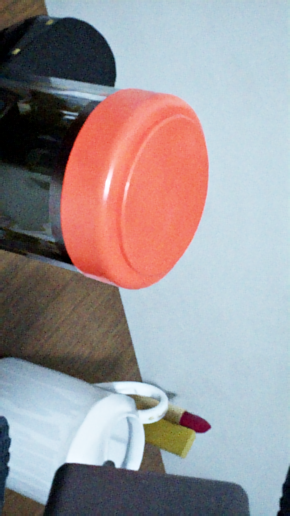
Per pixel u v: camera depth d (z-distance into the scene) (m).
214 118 0.488
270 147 0.480
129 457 0.511
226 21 0.443
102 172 0.201
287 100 0.454
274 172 0.490
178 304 0.615
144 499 0.136
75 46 0.421
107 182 0.201
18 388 0.491
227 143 0.495
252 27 0.437
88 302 0.588
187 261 0.580
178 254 0.232
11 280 0.513
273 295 0.555
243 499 0.140
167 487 0.140
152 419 0.524
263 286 0.555
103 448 0.456
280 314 0.563
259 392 0.630
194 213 0.234
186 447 0.604
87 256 0.211
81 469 0.142
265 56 0.444
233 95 0.471
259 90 0.459
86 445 0.461
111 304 0.613
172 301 0.617
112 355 0.631
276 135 0.472
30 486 0.476
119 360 0.641
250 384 0.630
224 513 0.135
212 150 0.504
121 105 0.209
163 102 0.212
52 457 0.463
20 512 0.579
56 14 0.503
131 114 0.206
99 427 0.468
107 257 0.209
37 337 0.549
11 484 0.488
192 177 0.228
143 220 0.212
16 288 0.519
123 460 0.519
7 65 0.395
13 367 0.509
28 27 0.416
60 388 0.488
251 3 0.429
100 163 0.202
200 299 0.598
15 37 0.411
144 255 0.217
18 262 0.515
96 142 0.204
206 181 0.235
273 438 0.657
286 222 0.509
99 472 0.142
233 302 0.581
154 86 0.497
